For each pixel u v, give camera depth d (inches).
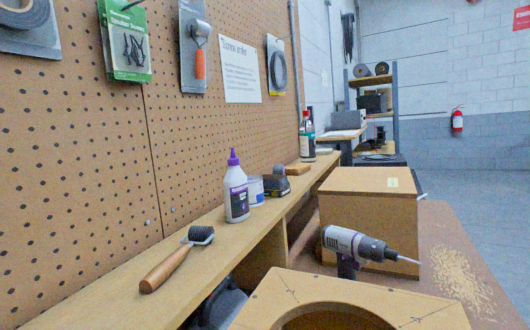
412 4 196.06
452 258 33.72
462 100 192.48
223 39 31.54
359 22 209.59
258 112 39.54
